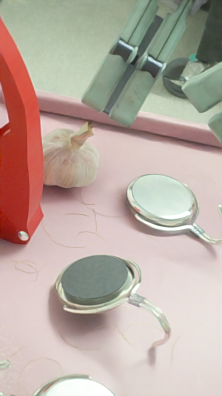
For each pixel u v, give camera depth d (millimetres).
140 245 691
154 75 668
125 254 680
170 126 795
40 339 601
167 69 2268
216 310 655
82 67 2334
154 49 667
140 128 799
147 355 609
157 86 2339
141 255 682
